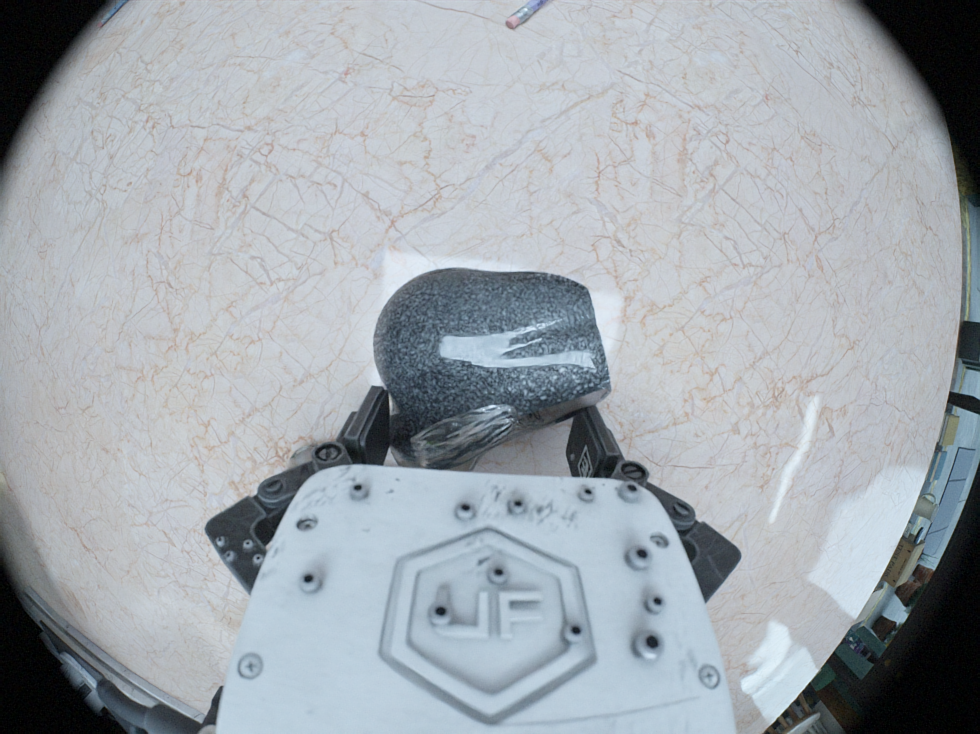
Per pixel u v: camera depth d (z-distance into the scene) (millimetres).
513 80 172
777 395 201
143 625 236
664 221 185
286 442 202
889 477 217
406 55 168
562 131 177
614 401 199
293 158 177
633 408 200
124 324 189
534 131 177
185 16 151
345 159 178
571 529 77
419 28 165
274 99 170
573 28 165
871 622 1296
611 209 184
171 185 176
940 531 1204
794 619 238
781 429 204
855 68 158
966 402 659
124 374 194
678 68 169
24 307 182
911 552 829
